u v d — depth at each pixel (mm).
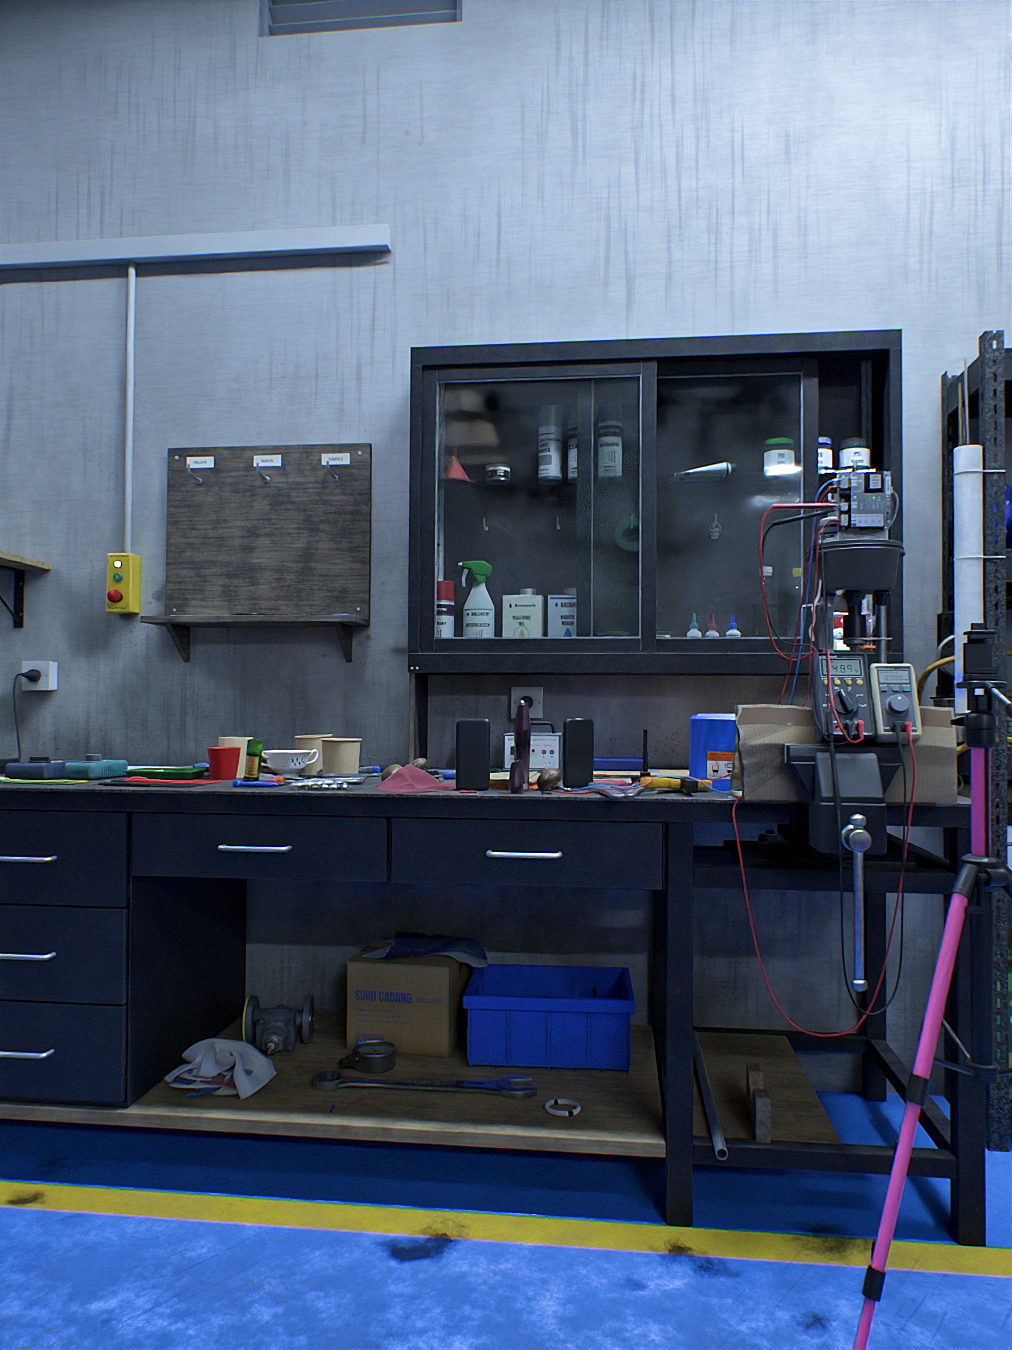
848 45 2635
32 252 2854
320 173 2799
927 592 2576
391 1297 1658
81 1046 2042
